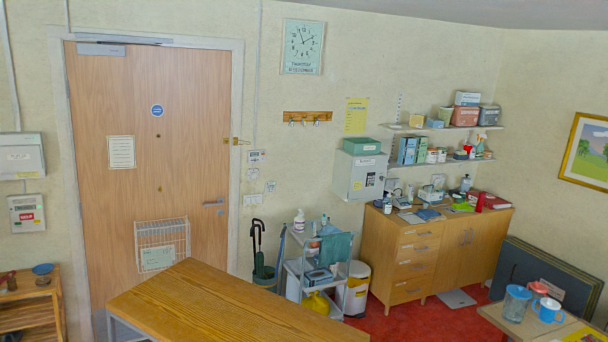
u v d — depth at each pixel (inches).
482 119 137.17
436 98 134.92
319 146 120.58
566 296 121.05
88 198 96.49
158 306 69.23
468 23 126.10
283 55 104.87
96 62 88.29
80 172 93.90
